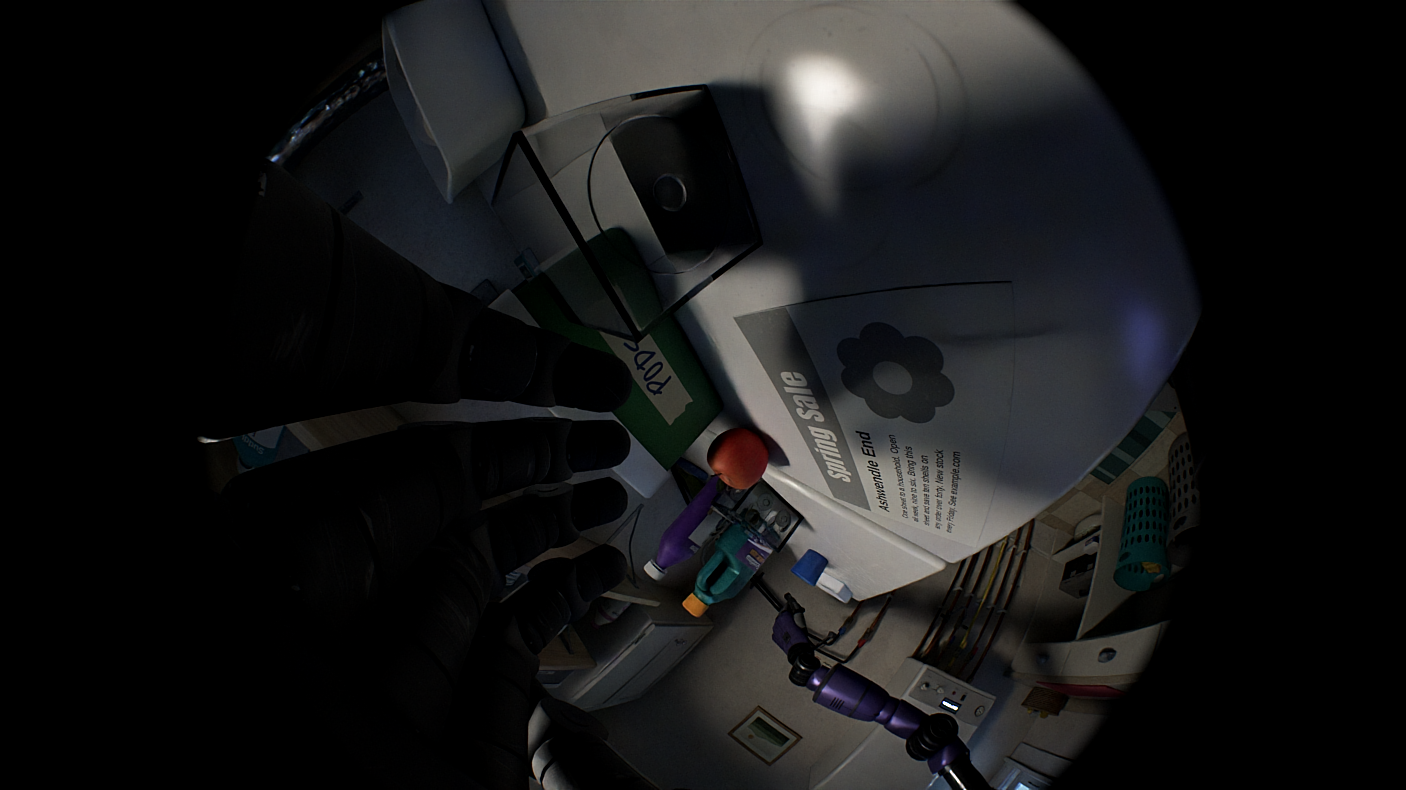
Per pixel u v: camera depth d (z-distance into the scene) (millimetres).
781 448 277
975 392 90
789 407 209
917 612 1007
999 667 579
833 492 263
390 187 215
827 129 61
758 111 68
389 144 163
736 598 1405
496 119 102
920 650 872
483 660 52
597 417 200
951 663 710
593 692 747
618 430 128
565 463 108
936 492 149
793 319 142
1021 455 85
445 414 465
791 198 92
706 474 666
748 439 271
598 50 64
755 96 64
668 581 1370
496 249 431
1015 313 59
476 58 57
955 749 187
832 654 1043
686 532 471
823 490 280
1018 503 98
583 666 677
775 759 720
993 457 99
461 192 327
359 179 154
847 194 77
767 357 183
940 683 570
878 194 69
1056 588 609
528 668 65
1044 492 80
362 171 150
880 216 75
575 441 111
